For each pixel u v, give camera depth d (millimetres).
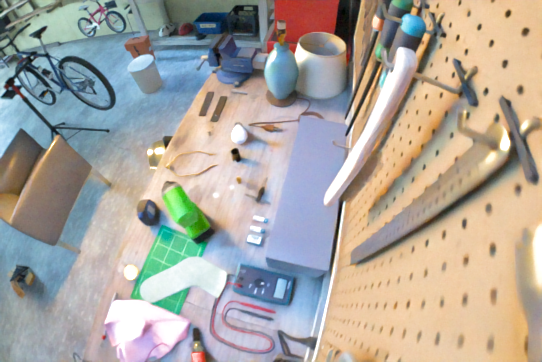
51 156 1248
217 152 911
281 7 1059
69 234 1697
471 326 92
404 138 274
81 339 1284
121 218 1759
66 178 1401
